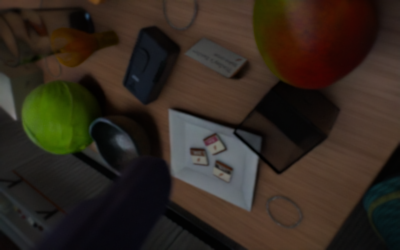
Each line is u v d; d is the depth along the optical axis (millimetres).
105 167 2340
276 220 468
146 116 538
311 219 428
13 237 1694
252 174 431
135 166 92
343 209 390
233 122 430
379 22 279
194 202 570
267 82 371
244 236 530
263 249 516
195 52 377
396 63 285
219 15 368
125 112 569
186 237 1852
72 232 68
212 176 502
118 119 496
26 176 2095
